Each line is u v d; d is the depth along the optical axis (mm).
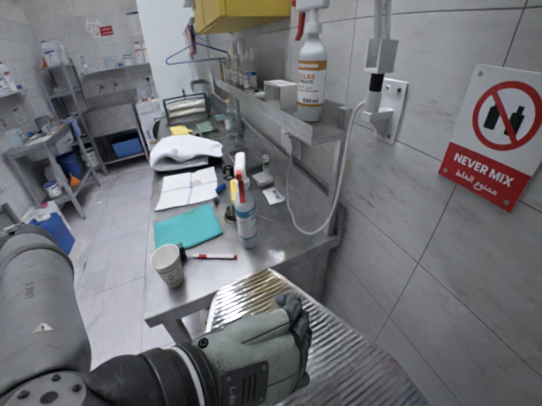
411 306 453
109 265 1715
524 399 255
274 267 563
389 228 472
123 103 3147
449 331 370
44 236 260
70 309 142
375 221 509
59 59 2334
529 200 226
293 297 223
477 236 298
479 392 322
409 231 422
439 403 413
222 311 419
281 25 691
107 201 2504
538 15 180
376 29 302
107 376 89
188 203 793
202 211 746
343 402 293
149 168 3172
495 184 259
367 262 570
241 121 1346
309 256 613
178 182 924
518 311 254
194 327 1310
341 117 459
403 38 336
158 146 992
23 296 130
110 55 2834
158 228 672
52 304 132
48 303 130
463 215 314
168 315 475
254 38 925
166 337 1259
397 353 523
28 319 109
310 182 708
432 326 407
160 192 870
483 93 249
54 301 136
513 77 213
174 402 100
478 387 323
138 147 3188
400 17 330
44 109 2390
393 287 496
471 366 334
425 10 290
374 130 444
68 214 2319
